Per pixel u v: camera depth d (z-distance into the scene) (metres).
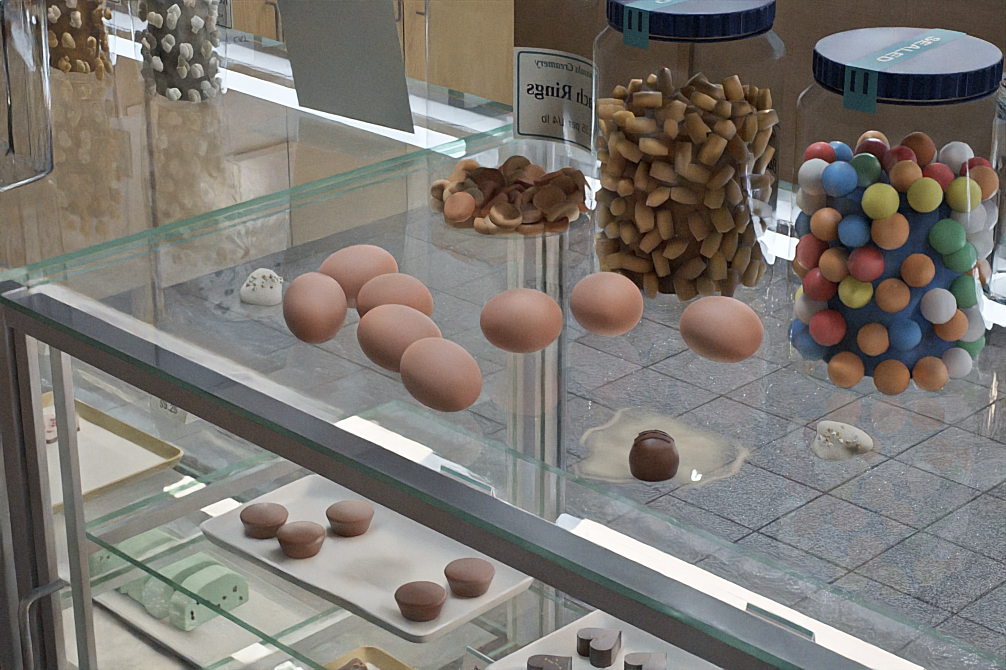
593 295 1.365
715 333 1.323
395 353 1.310
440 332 1.325
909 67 1.226
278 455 1.274
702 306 1.334
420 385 1.259
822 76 1.252
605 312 1.361
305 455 1.252
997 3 4.374
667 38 1.361
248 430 1.289
